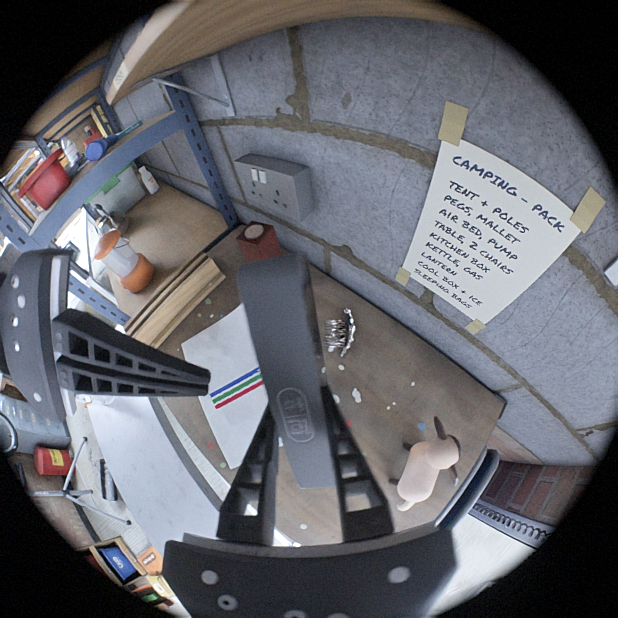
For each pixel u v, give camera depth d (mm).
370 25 74
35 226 198
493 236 163
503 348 244
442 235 214
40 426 799
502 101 69
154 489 371
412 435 312
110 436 441
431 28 52
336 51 114
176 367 102
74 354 71
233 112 259
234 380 394
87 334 73
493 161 113
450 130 121
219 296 488
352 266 403
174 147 507
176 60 115
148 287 537
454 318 295
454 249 214
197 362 418
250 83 197
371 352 391
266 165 295
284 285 94
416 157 169
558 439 204
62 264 64
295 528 255
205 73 206
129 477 382
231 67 181
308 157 265
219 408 371
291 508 276
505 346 239
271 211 451
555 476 208
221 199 515
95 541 545
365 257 356
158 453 422
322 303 449
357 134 191
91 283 902
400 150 174
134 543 682
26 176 1937
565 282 116
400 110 138
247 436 343
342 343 403
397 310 400
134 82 116
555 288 131
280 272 93
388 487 275
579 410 142
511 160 100
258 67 168
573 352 135
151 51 55
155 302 431
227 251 551
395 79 113
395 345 391
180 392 105
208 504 359
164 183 867
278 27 97
